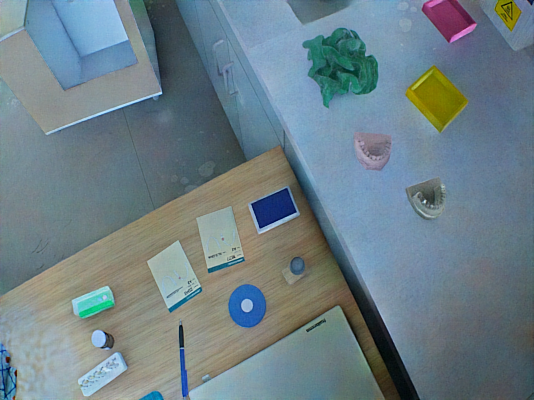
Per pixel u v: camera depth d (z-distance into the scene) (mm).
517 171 741
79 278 803
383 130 777
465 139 767
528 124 776
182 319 772
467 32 852
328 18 873
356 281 794
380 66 827
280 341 720
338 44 816
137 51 1566
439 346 643
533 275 672
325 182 745
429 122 781
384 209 725
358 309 768
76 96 1656
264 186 856
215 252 812
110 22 1801
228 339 757
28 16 1304
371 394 680
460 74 818
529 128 773
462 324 652
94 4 1679
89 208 1722
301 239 816
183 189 1735
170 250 816
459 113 785
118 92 1729
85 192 1747
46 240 1679
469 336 645
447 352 639
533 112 786
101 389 729
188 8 1595
